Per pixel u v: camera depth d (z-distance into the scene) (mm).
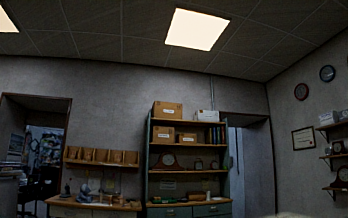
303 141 2146
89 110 2216
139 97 2439
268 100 2973
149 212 1720
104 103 2295
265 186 2694
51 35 1860
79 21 1699
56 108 2526
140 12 1646
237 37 1974
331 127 1649
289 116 2462
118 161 2069
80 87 2277
